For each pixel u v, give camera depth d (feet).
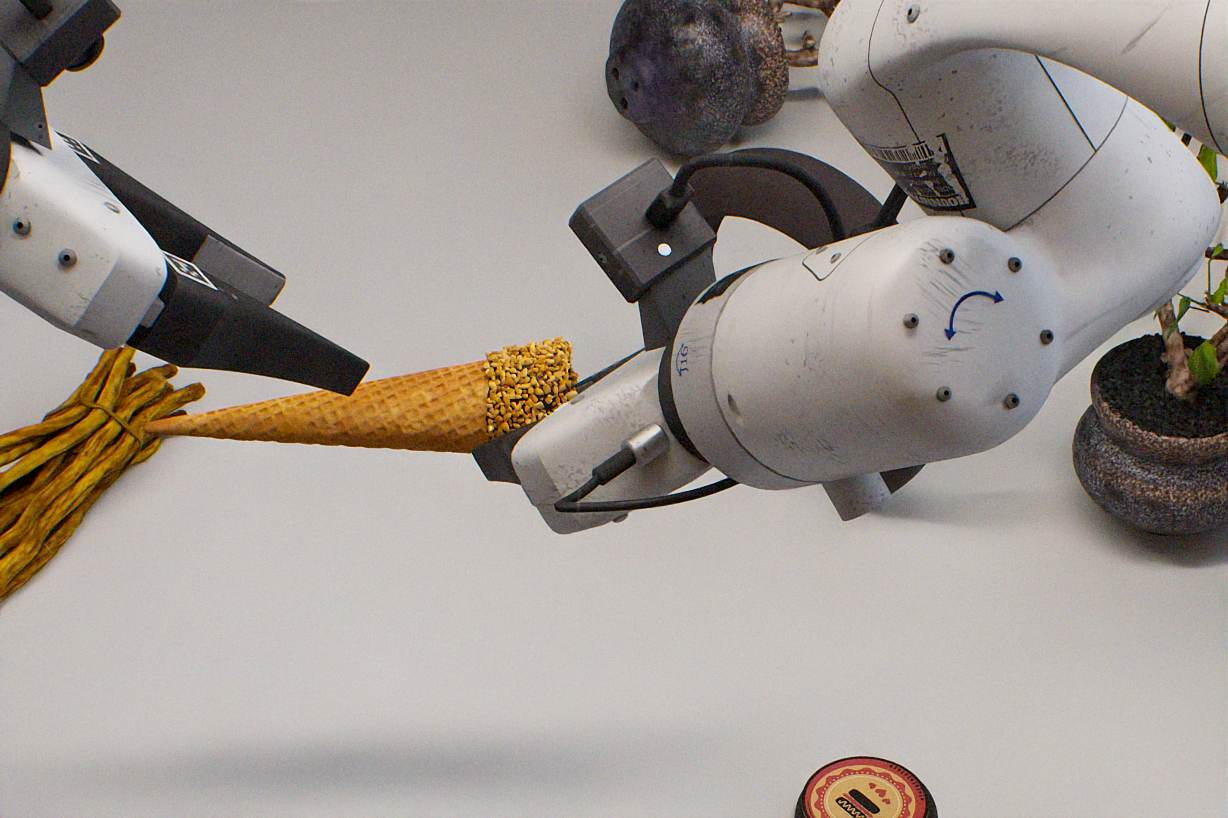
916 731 5.101
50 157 3.978
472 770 5.012
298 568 5.299
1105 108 3.729
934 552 5.377
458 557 5.329
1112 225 3.732
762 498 5.451
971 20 3.507
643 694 5.134
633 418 4.050
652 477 4.066
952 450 3.665
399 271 5.820
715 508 5.430
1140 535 5.422
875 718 5.117
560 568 5.320
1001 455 5.544
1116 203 3.730
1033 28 3.464
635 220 4.019
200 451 5.481
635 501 3.983
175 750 5.019
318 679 5.132
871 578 5.330
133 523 5.357
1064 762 5.067
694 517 5.414
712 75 5.873
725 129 5.937
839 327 3.641
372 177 6.001
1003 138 3.687
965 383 3.631
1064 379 5.684
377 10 6.359
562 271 5.836
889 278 3.611
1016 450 5.554
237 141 6.060
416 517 5.390
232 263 4.358
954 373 3.625
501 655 5.181
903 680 5.175
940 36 3.540
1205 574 5.364
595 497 4.082
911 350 3.605
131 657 5.150
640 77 5.892
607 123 6.138
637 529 5.389
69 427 5.334
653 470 4.064
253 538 5.343
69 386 5.580
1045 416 5.616
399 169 6.020
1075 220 3.721
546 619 5.240
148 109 6.117
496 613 5.245
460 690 5.126
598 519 4.094
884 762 4.975
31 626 5.188
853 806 4.911
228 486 5.425
